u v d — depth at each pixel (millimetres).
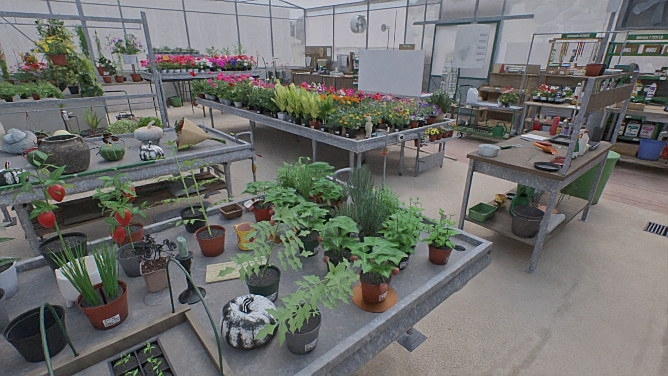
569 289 2402
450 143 6198
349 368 1021
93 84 6256
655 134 5914
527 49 7504
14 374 937
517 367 1803
